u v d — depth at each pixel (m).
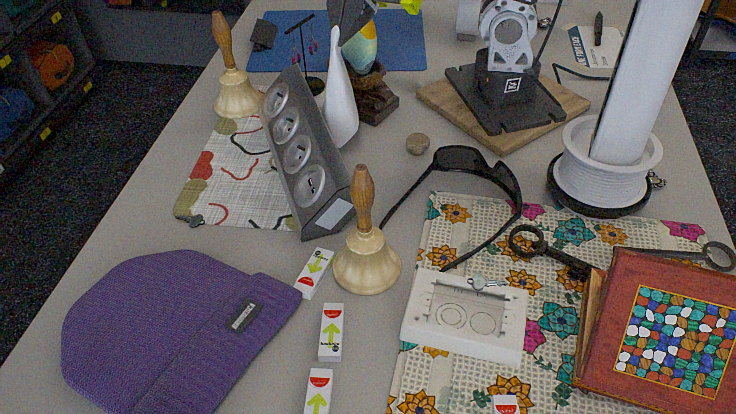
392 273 0.642
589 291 0.581
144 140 2.034
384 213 0.723
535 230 0.675
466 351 0.568
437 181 0.764
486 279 0.607
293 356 0.581
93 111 2.171
